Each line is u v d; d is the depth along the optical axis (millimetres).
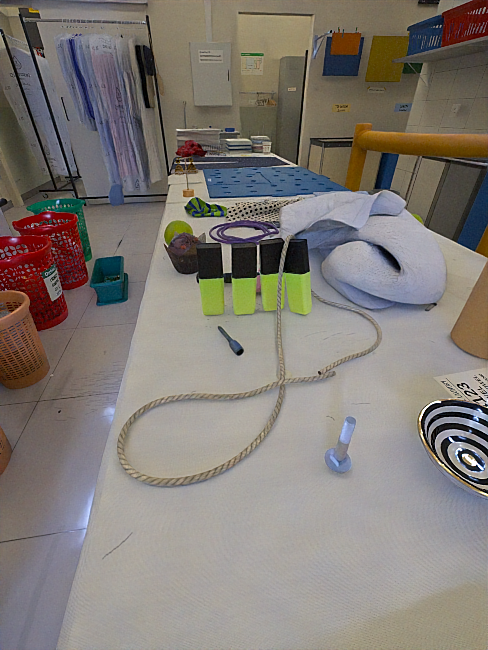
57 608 831
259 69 5486
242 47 5280
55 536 972
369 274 481
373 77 3958
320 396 354
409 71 4073
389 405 343
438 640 190
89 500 1061
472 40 1948
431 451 257
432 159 2252
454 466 272
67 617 202
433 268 486
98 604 205
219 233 830
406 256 470
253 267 444
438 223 2253
